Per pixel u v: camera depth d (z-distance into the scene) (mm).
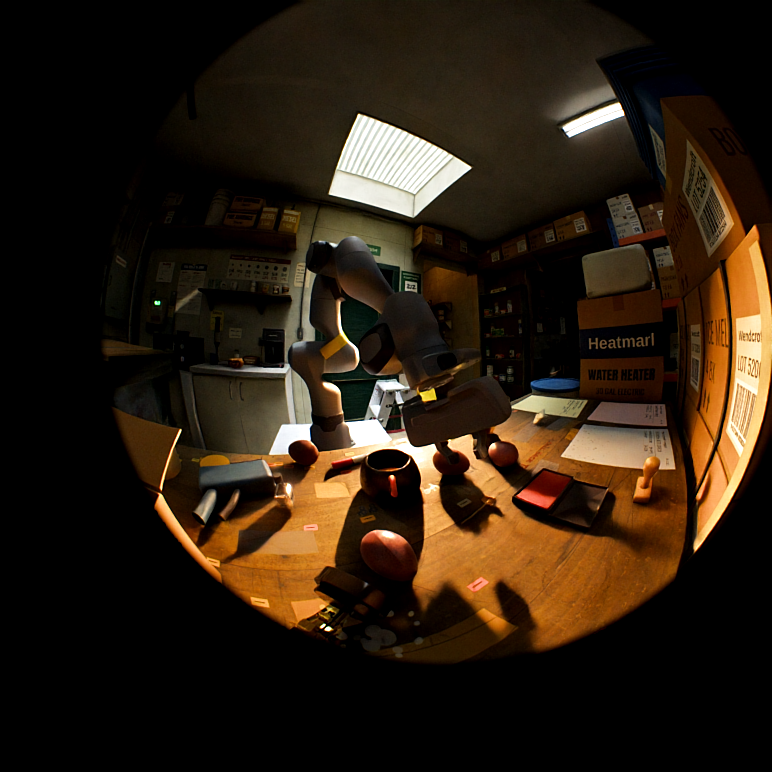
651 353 539
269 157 1087
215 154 660
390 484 255
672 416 326
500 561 125
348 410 2093
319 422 539
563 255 2443
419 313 347
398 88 818
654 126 171
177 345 626
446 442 316
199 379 732
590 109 771
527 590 69
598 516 152
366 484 257
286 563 65
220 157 735
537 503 217
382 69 636
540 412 571
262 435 1004
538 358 4444
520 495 246
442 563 130
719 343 129
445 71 702
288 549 90
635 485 176
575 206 2120
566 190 1857
